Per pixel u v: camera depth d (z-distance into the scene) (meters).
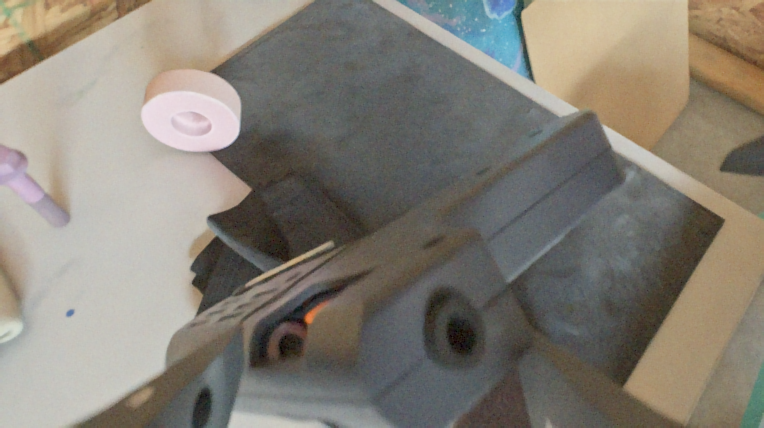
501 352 0.104
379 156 0.419
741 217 0.404
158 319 0.346
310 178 0.406
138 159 0.411
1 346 0.333
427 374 0.096
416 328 0.096
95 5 0.528
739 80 1.531
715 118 1.501
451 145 0.428
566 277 0.370
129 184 0.399
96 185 0.397
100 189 0.396
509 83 0.469
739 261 0.384
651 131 1.404
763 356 1.144
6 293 0.340
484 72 0.472
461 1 0.844
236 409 0.147
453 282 0.101
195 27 0.492
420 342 0.096
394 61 0.475
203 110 0.373
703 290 0.371
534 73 0.985
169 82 0.361
